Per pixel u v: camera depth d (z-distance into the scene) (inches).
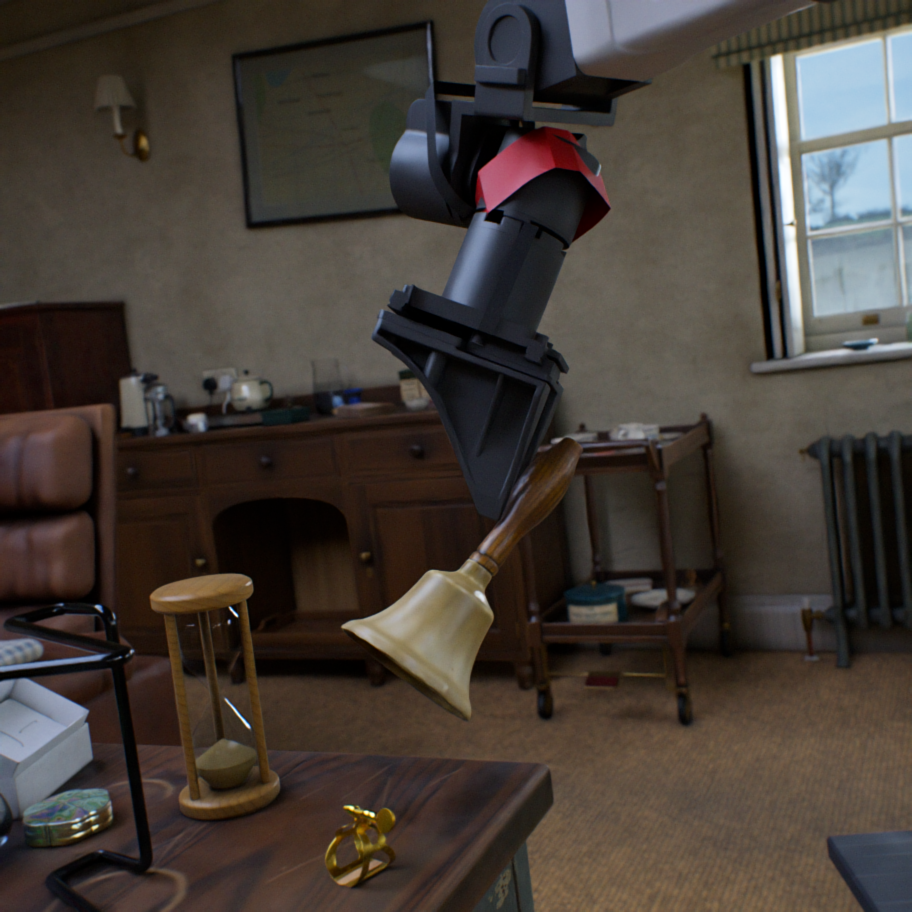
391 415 137.47
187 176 167.89
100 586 91.77
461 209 25.67
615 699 129.72
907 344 135.09
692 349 140.99
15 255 183.30
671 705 125.60
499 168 24.57
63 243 179.03
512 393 24.25
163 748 29.67
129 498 169.55
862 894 20.99
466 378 24.50
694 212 138.63
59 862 23.49
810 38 128.37
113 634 21.72
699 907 83.06
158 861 22.88
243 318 167.40
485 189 24.71
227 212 165.95
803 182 144.26
